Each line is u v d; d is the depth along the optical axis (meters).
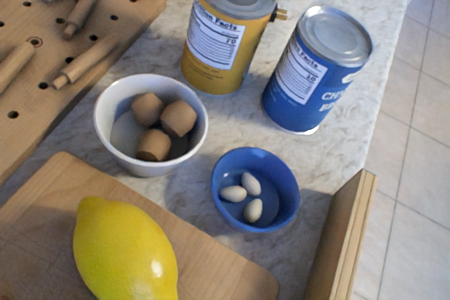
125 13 0.432
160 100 0.377
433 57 2.224
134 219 0.250
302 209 0.371
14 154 0.312
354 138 0.439
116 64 0.408
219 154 0.380
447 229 1.575
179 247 0.302
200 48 0.370
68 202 0.299
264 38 0.493
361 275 1.365
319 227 0.365
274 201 0.361
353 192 0.333
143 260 0.235
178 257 0.298
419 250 1.485
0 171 0.302
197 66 0.389
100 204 0.258
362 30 0.368
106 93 0.336
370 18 0.582
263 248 0.339
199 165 0.368
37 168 0.325
